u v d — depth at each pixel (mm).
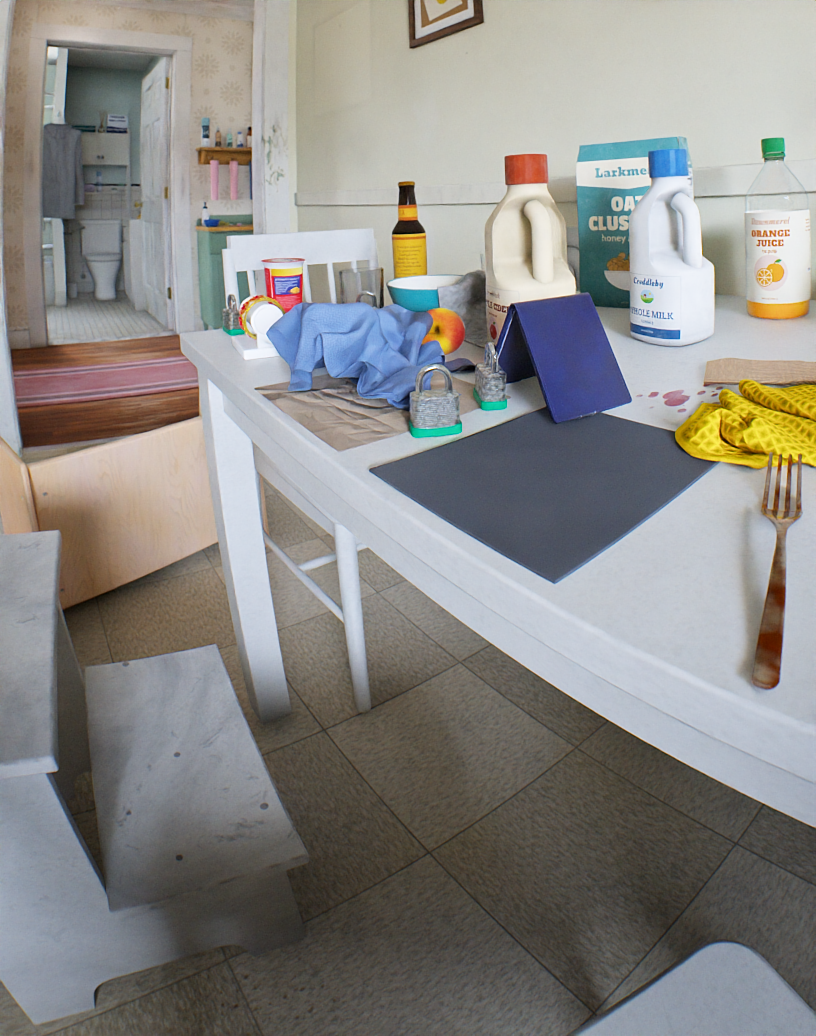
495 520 303
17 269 3101
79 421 2039
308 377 552
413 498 335
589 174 969
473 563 267
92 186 5349
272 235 1244
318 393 553
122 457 1032
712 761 173
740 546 245
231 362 662
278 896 314
